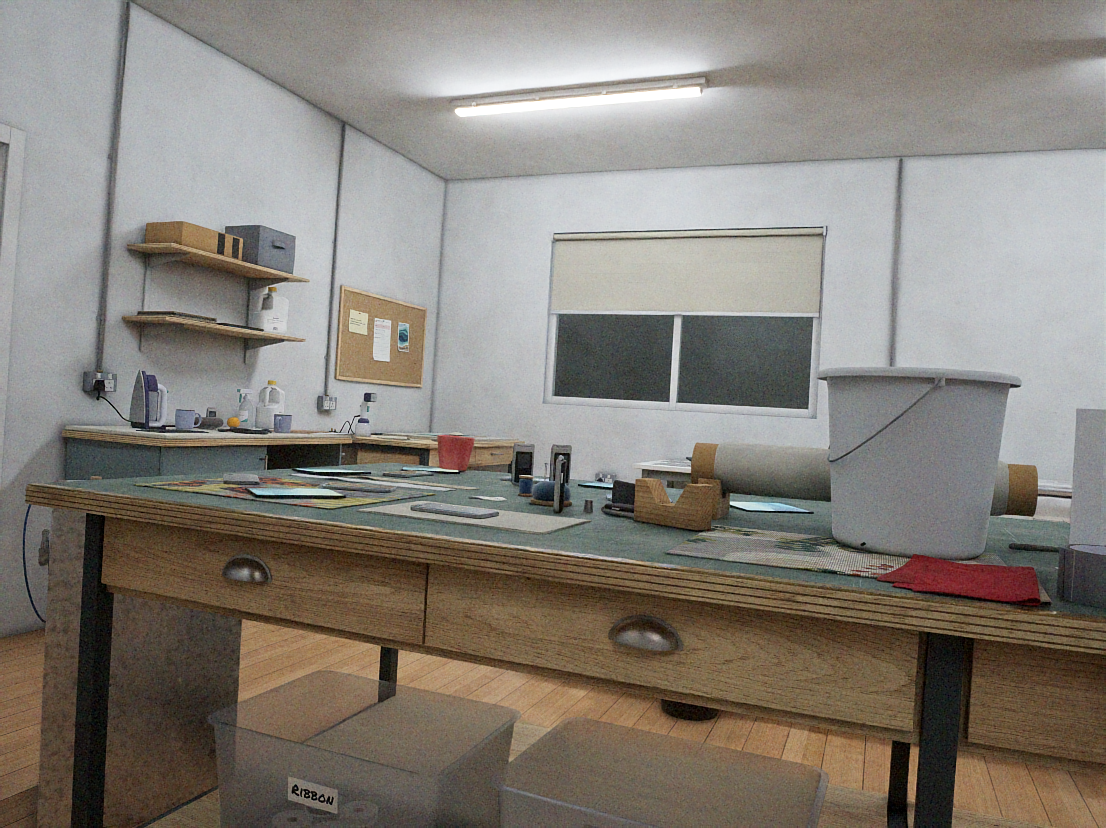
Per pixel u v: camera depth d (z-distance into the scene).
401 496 1.626
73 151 3.612
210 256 4.005
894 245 5.405
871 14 3.565
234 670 2.137
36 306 3.493
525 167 6.182
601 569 1.061
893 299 5.375
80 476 3.588
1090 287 4.978
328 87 4.803
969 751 0.977
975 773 2.637
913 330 5.346
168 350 4.169
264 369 4.832
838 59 4.031
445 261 6.645
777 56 4.046
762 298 5.732
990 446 1.204
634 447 6.016
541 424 6.291
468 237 6.575
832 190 5.561
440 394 6.623
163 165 4.074
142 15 3.901
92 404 3.775
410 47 4.199
